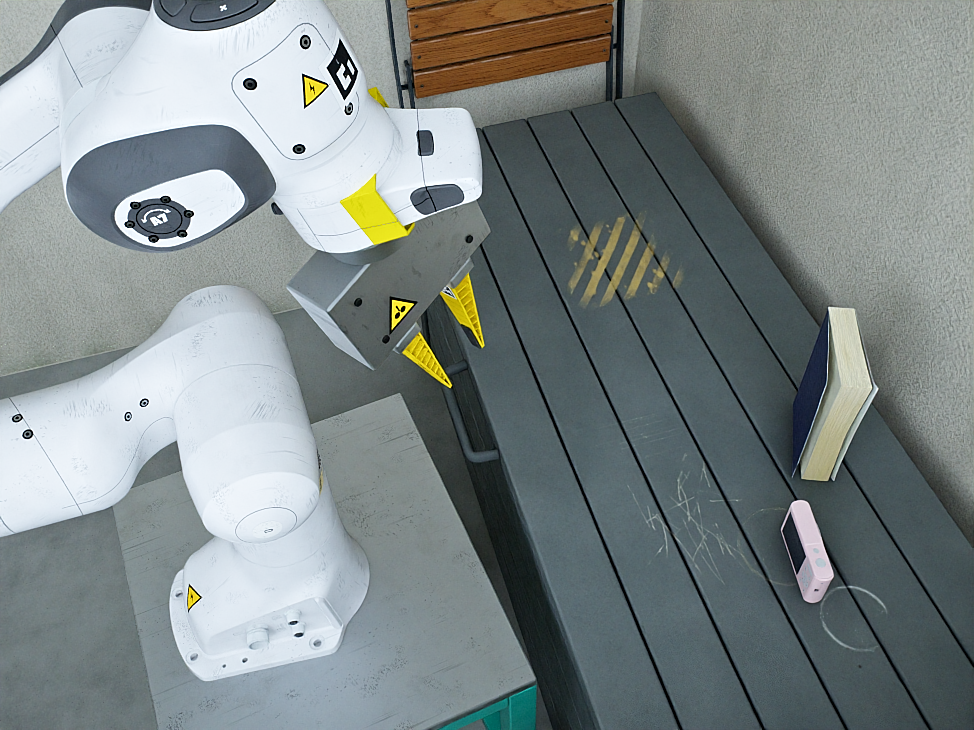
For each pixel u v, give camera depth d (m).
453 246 0.677
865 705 0.927
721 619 0.989
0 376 1.942
